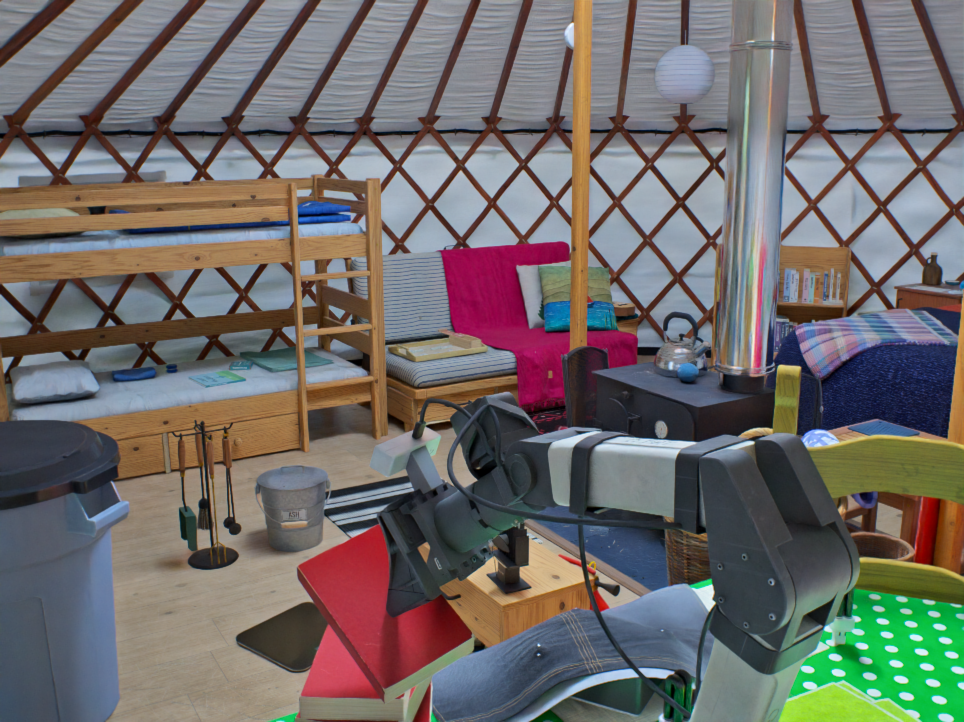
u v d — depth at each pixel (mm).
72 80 4426
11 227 3667
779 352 4196
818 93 5489
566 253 5755
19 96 4364
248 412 4324
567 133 6135
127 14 3971
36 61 4103
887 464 1479
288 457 4390
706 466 648
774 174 3049
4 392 3752
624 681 1130
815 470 678
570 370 4025
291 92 5322
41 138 4711
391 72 5256
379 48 5043
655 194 6187
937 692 1176
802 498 664
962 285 5203
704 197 6125
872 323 4178
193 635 2789
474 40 5124
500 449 842
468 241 6227
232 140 5481
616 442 768
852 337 3929
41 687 2188
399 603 948
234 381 4381
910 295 5260
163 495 3916
